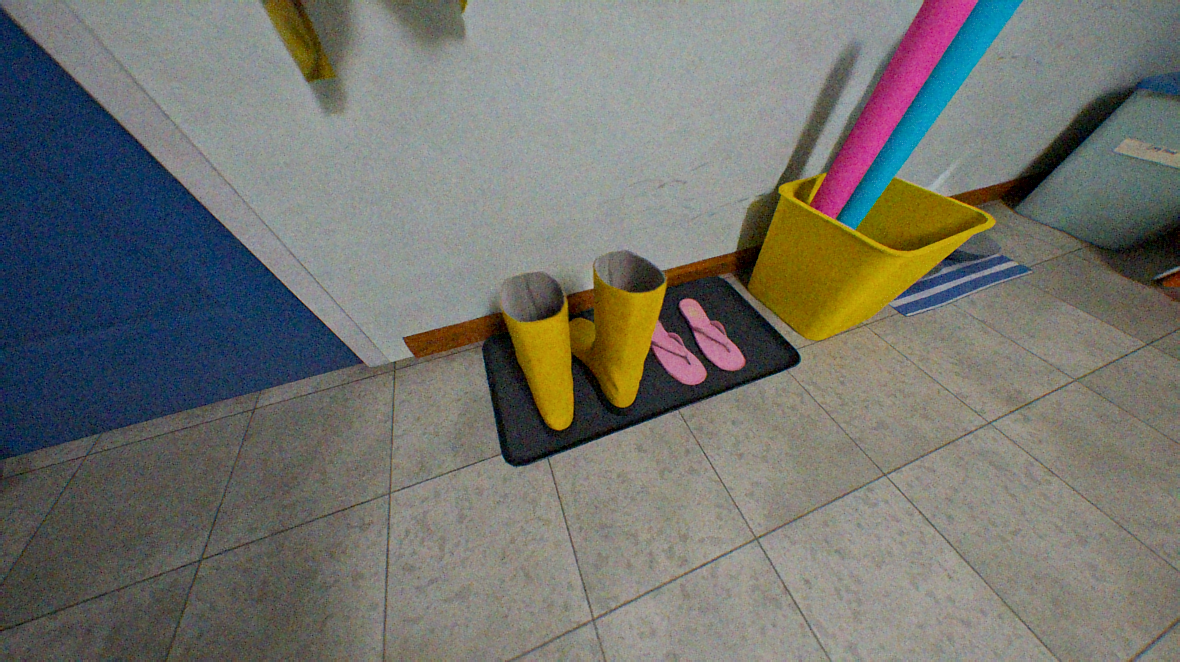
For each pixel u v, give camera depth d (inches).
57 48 12.70
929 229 28.67
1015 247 41.83
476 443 25.84
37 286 18.37
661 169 26.09
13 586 20.26
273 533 21.94
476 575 20.24
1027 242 42.51
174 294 21.15
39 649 18.34
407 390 29.19
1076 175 41.52
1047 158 47.00
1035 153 44.77
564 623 18.70
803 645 17.93
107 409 25.24
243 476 24.45
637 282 20.01
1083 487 22.98
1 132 14.01
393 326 28.29
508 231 25.40
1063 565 20.07
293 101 16.03
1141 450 24.60
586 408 27.58
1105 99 40.97
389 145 18.69
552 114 20.44
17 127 14.06
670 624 18.59
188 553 21.26
